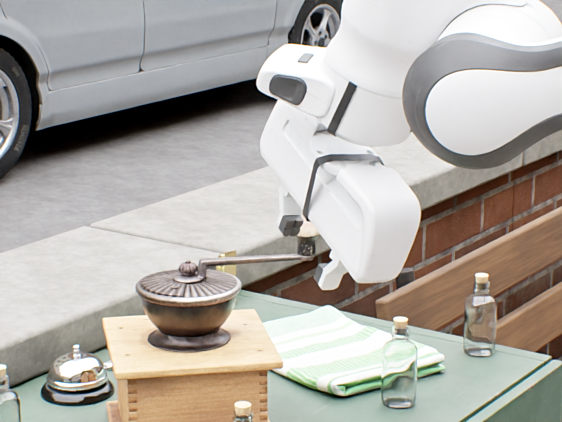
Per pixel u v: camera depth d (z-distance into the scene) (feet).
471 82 3.326
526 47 3.329
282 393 5.453
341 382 5.367
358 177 3.832
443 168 8.218
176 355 4.831
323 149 3.959
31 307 5.819
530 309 8.630
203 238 6.802
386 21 3.622
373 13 3.631
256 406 4.842
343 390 5.378
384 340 5.864
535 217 9.554
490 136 3.363
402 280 7.606
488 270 8.190
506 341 8.369
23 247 6.656
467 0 3.622
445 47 3.372
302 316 6.134
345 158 3.935
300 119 4.066
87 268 6.337
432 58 3.385
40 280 6.168
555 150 9.460
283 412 5.275
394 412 5.275
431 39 3.662
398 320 5.259
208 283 4.895
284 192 4.196
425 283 7.606
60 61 21.081
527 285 9.607
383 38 3.643
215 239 6.786
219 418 4.828
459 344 5.972
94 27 21.543
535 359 5.808
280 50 3.952
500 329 8.308
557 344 10.197
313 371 5.534
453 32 3.478
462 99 3.337
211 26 23.952
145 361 4.777
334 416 5.239
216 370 4.745
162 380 4.757
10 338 5.468
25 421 5.195
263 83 3.850
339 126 3.792
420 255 8.274
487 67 3.320
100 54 21.780
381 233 3.765
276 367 4.782
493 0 3.605
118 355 4.832
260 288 6.949
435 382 5.561
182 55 23.592
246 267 6.676
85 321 5.783
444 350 5.903
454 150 3.411
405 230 3.801
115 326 5.114
